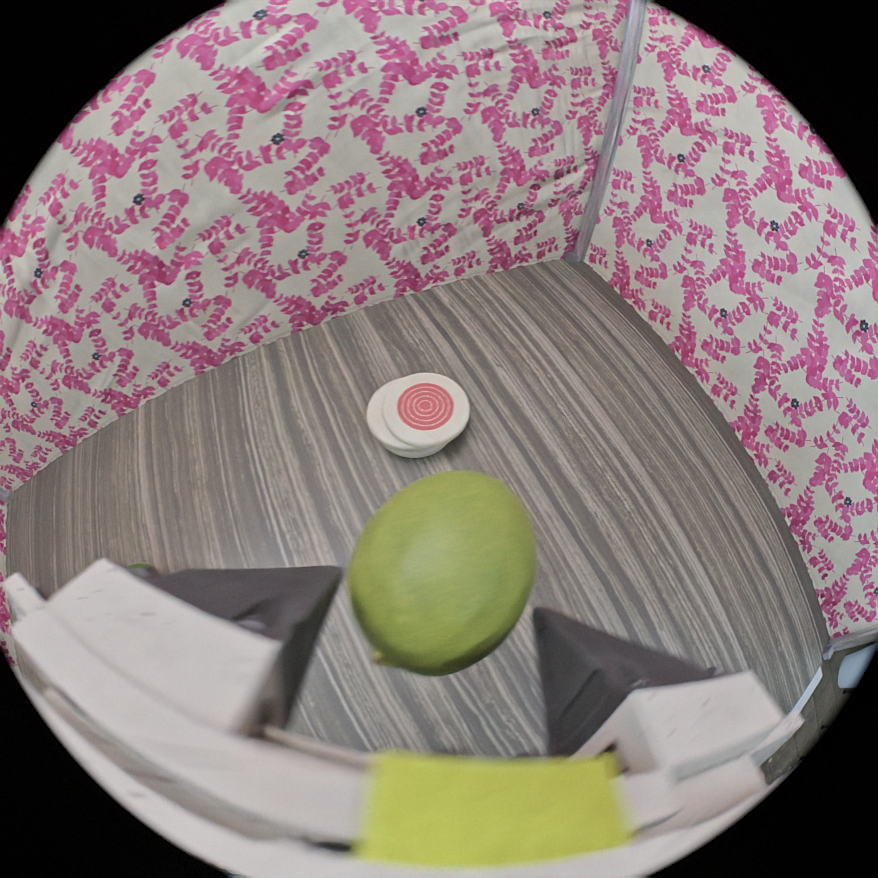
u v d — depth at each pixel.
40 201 0.150
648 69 0.276
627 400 0.507
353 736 0.294
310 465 0.447
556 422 0.485
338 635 0.351
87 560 0.354
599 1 0.185
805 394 0.329
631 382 0.524
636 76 0.305
